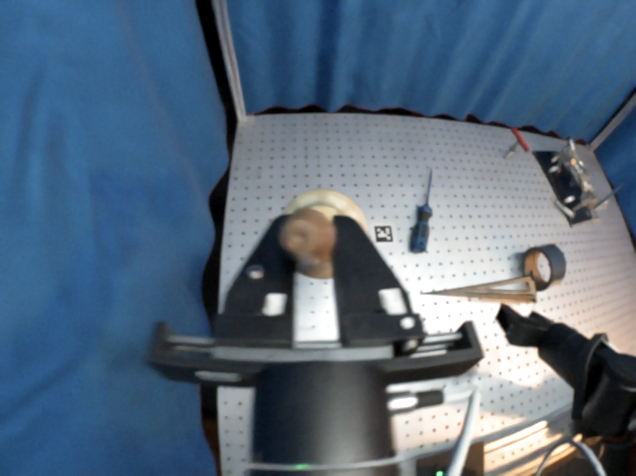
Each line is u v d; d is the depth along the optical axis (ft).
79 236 0.561
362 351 0.372
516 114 2.154
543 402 1.315
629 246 1.817
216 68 6.344
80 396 0.521
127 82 0.714
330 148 2.067
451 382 1.417
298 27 1.555
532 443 1.201
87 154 0.633
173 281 1.180
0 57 0.254
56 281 0.468
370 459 0.234
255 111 2.188
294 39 1.635
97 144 0.678
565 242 1.809
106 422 0.585
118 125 0.747
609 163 2.094
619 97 1.679
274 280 0.450
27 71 0.350
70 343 0.511
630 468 1.935
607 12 0.945
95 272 0.614
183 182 1.252
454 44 1.604
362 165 2.010
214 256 4.319
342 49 1.690
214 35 2.281
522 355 1.463
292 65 1.835
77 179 0.575
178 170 1.189
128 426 0.680
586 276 1.686
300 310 1.588
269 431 0.265
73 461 0.387
